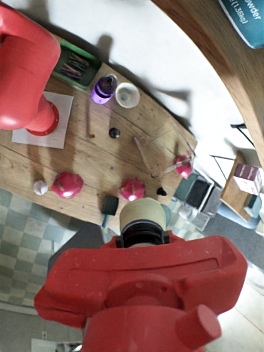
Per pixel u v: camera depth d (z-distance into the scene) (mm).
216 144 647
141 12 209
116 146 541
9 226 1197
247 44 90
